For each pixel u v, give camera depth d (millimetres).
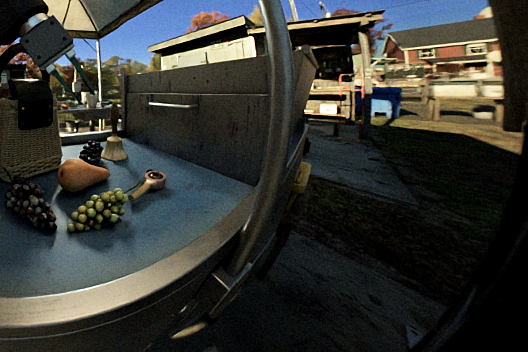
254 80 173
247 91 189
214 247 76
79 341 54
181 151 351
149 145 484
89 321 56
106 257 139
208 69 286
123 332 59
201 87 308
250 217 67
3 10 257
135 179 315
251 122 172
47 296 80
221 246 72
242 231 69
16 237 186
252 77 177
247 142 175
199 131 302
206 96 288
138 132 548
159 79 459
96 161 396
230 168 202
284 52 58
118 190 222
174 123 386
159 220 179
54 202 270
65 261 142
